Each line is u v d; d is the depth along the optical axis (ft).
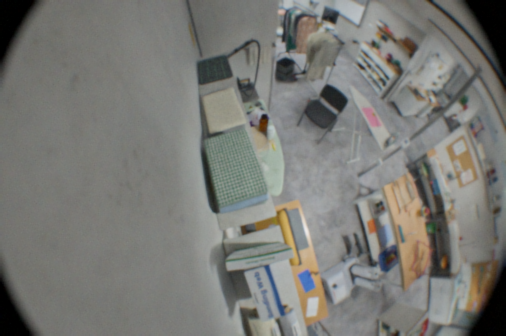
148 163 0.695
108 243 0.320
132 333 0.223
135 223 0.487
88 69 0.282
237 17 3.805
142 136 0.672
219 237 1.852
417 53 5.036
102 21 0.273
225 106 2.492
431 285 4.339
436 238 5.424
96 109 0.352
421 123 9.659
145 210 0.580
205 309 0.768
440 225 5.595
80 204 0.254
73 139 0.252
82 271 0.187
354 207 7.437
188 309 0.595
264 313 1.060
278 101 9.950
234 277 1.737
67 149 0.228
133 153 0.575
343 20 10.791
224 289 1.318
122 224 0.412
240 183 1.775
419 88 8.039
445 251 4.612
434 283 4.113
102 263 0.266
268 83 6.999
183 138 1.381
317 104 7.877
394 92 8.966
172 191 0.915
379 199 6.680
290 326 1.316
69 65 0.190
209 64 3.126
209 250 1.308
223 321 0.939
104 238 0.310
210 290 0.982
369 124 5.881
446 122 10.155
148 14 0.691
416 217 4.288
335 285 5.065
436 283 3.918
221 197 1.718
